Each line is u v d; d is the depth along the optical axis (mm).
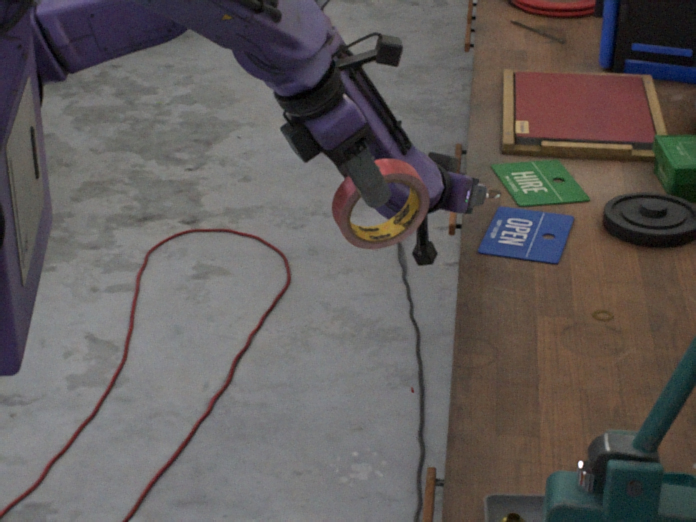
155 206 4116
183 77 5116
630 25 2378
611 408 1484
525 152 2098
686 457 1405
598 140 2098
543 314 1665
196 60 5286
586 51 2536
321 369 3305
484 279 1744
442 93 4977
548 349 1593
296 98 1309
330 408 3155
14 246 1251
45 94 4952
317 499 2854
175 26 1502
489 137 2164
